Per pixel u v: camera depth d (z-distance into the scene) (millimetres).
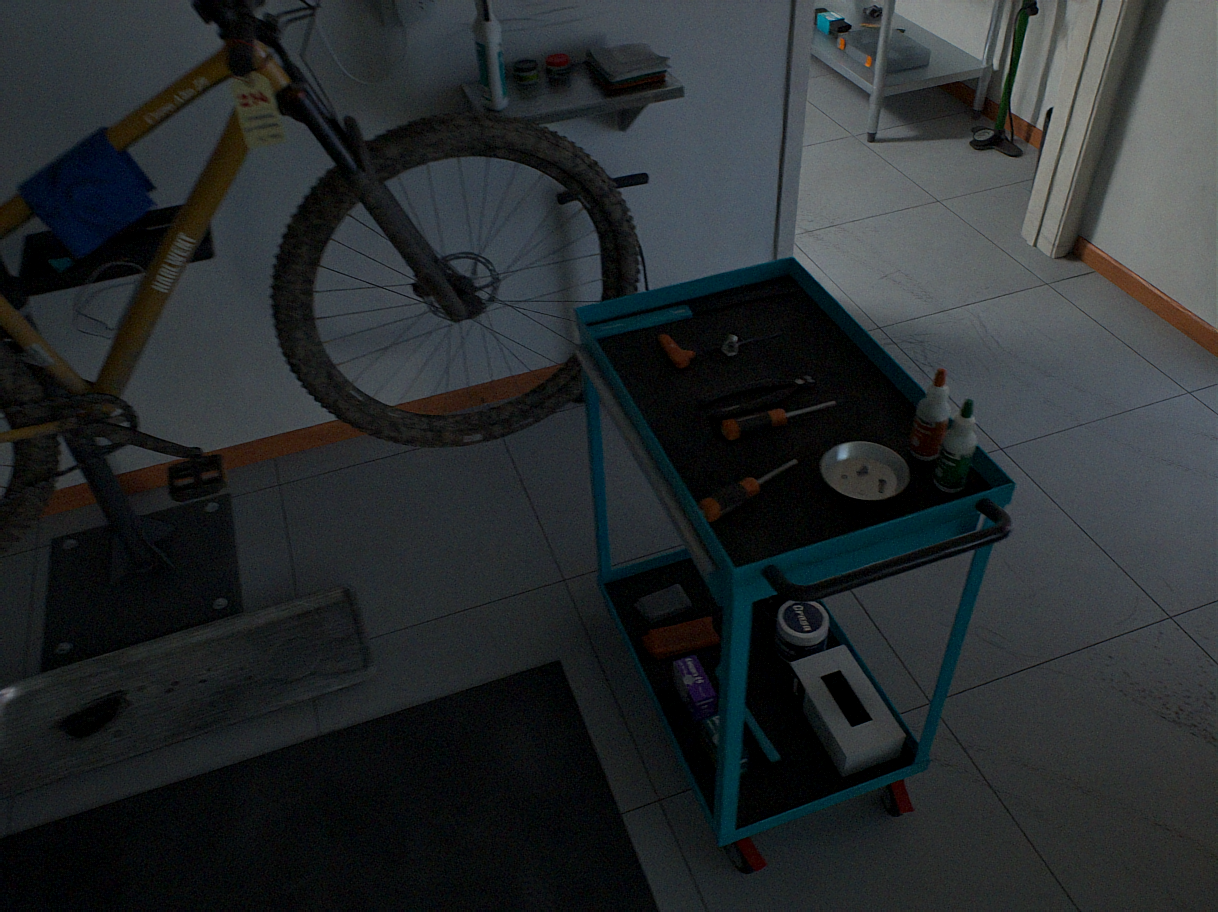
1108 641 2185
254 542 2536
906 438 1486
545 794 1975
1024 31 3671
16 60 1988
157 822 1972
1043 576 2329
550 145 1813
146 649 2267
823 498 1401
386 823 1946
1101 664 2142
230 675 2229
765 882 1829
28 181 1576
